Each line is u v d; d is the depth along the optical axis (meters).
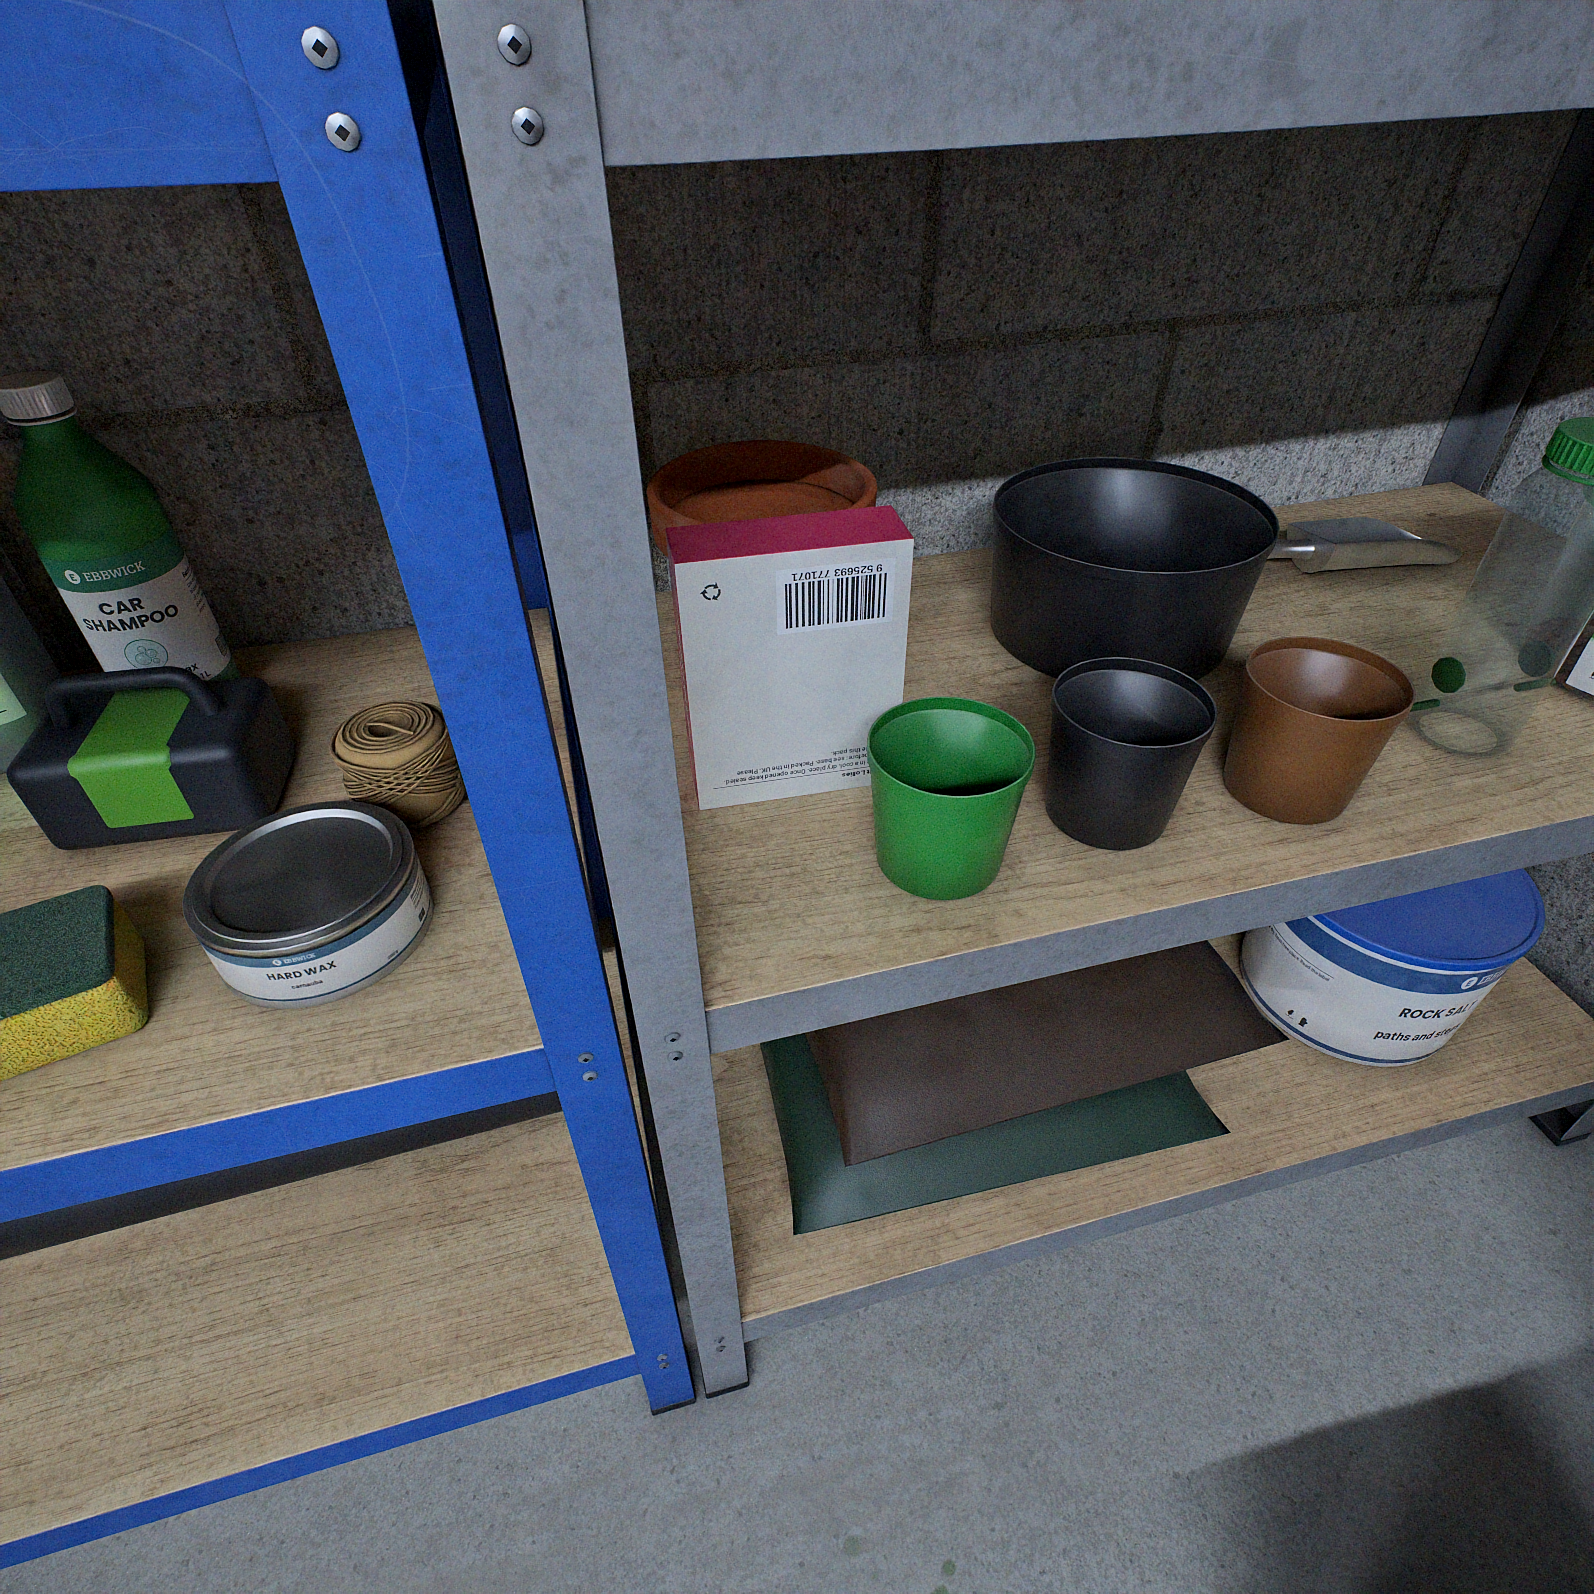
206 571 0.728
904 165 0.681
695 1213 0.612
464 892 0.558
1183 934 0.564
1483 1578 0.715
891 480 0.828
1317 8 0.281
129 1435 0.687
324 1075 0.466
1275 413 0.887
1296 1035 0.923
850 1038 0.703
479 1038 0.481
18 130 0.226
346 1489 0.762
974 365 0.785
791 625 0.539
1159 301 0.791
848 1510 0.747
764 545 0.516
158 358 0.638
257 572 0.738
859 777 0.620
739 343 0.725
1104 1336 0.839
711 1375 0.777
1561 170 0.811
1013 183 0.707
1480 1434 0.783
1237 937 1.024
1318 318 0.840
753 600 0.524
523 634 0.334
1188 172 0.735
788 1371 0.820
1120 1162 0.832
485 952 0.523
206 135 0.235
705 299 0.701
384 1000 0.500
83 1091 0.461
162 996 0.504
